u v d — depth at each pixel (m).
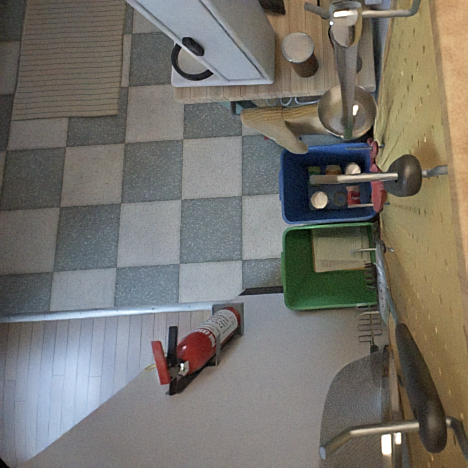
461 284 0.140
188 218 1.614
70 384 1.488
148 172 1.658
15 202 1.640
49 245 1.600
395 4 0.310
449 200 0.167
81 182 1.654
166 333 1.521
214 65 0.648
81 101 1.724
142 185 1.647
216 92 0.775
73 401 1.475
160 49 1.779
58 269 1.579
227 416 0.627
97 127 1.705
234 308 1.013
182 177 1.651
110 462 0.530
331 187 1.627
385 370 0.348
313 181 0.174
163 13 0.464
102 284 1.564
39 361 1.507
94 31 1.798
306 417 0.609
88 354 1.509
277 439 0.558
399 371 0.579
